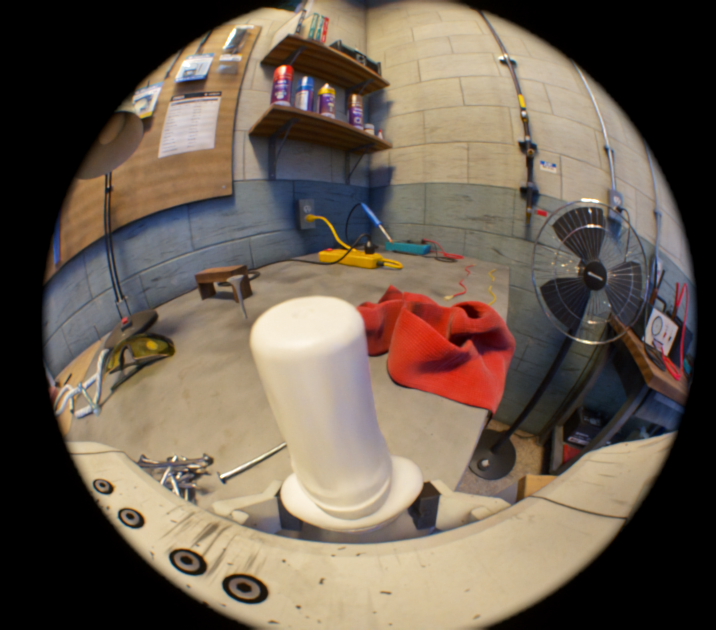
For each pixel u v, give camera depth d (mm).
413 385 157
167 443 83
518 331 744
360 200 923
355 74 410
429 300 256
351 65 341
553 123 253
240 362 185
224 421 119
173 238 358
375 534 62
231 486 75
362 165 841
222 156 360
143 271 303
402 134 685
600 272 255
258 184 515
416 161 723
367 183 916
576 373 576
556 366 464
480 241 720
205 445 95
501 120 398
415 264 572
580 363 553
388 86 551
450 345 148
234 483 77
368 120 729
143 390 119
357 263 530
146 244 288
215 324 260
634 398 161
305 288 390
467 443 109
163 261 353
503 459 713
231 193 445
